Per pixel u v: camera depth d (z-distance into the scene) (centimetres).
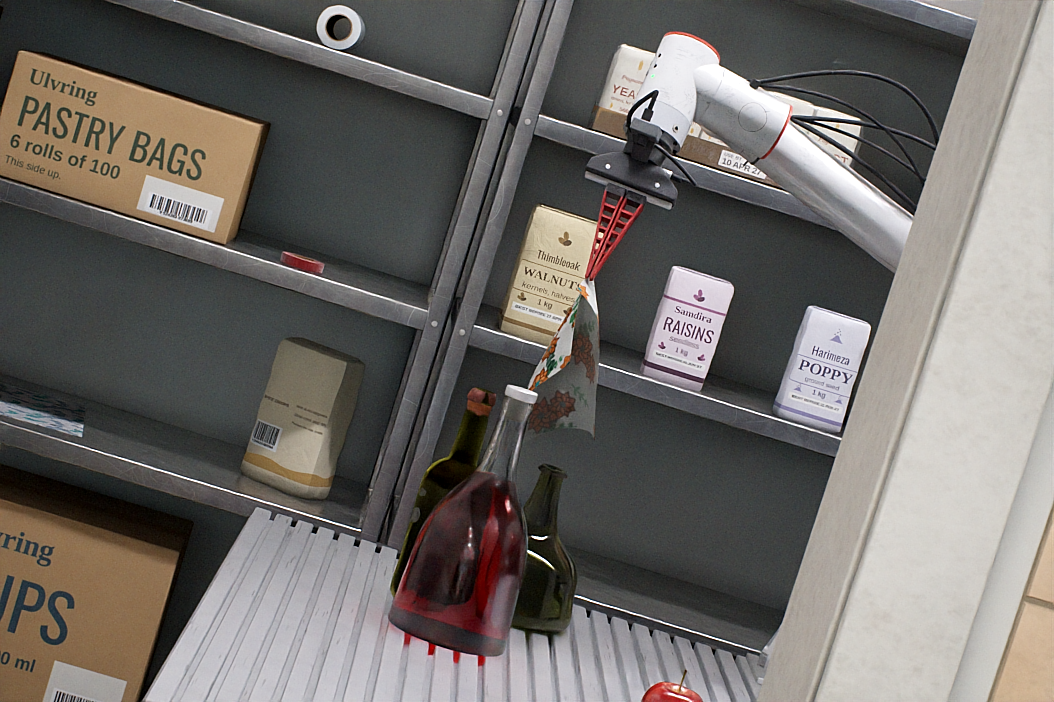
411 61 484.7
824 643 156.2
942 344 153.2
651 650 369.2
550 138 436.7
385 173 486.6
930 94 488.6
